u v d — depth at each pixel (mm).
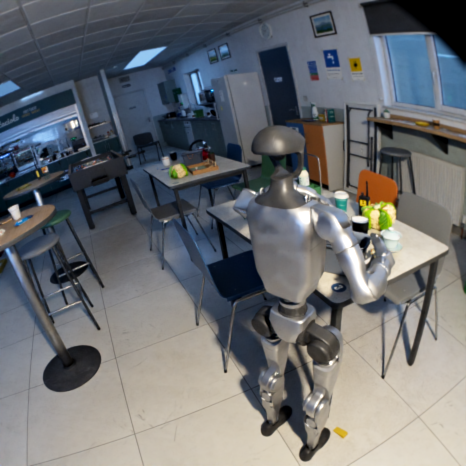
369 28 2099
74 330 2641
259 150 723
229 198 4311
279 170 816
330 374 1050
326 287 1115
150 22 3285
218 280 1877
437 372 1454
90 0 2007
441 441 1149
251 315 2277
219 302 2484
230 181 3425
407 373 1530
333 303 1044
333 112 3358
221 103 5036
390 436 1290
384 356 1677
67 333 2631
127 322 2556
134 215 4611
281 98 4380
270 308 1134
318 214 737
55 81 5839
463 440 1092
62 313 2904
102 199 5904
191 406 1784
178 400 1839
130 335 2418
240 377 1865
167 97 8496
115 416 1843
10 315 3142
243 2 2837
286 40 3449
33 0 1589
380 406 1439
